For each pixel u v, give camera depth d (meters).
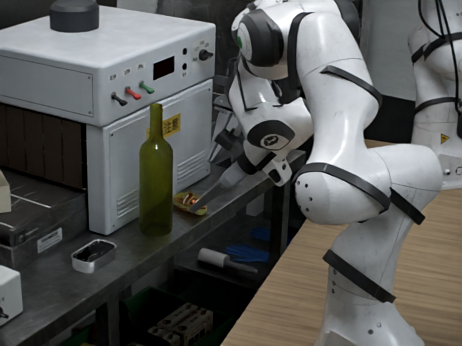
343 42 1.483
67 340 2.580
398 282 1.848
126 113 2.027
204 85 2.289
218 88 2.918
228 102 2.238
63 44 2.058
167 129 2.183
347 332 1.507
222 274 3.214
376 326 1.497
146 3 2.899
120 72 1.972
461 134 3.405
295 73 1.520
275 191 2.615
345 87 1.455
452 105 2.249
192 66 2.219
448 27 2.093
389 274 1.488
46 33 2.148
